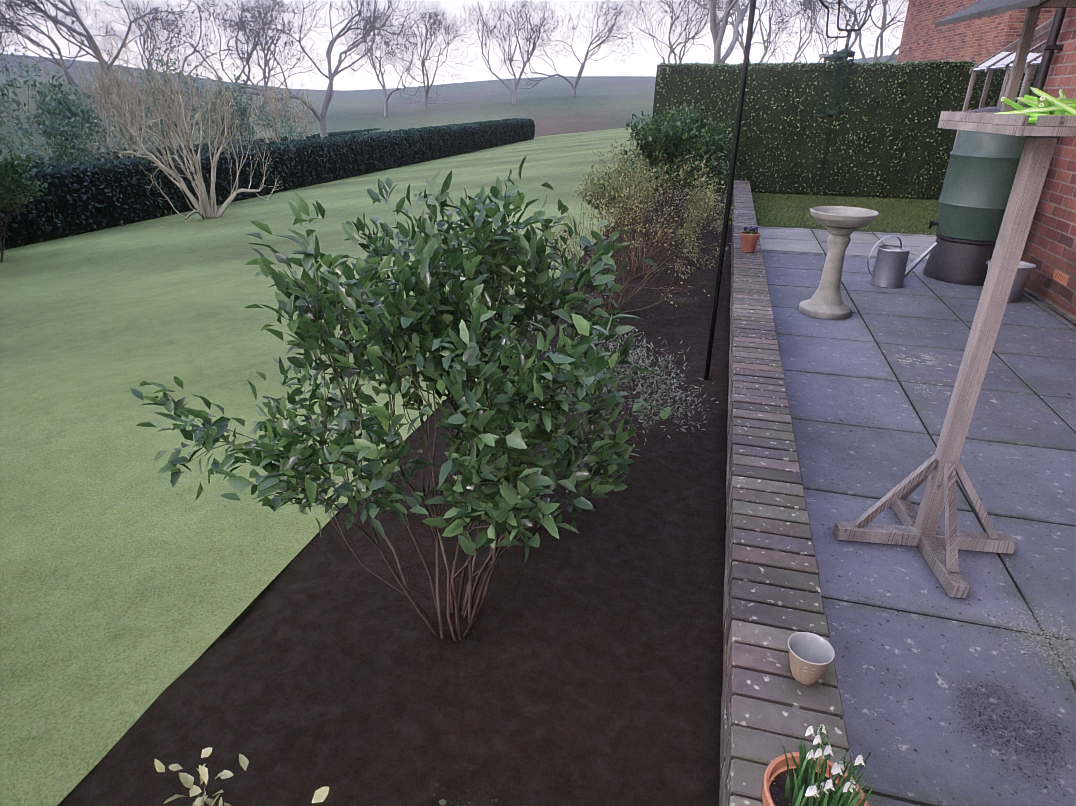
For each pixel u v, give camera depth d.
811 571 1.725
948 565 1.933
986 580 1.968
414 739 1.473
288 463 1.137
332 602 1.861
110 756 1.428
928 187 9.262
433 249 1.246
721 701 1.557
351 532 2.173
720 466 2.571
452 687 1.605
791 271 5.438
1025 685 1.616
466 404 1.060
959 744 1.468
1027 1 1.371
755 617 1.569
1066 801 1.350
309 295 1.238
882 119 9.089
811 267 5.574
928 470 2.016
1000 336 3.987
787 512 1.964
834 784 1.064
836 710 1.331
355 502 1.325
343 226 1.493
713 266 5.624
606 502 2.327
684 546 2.105
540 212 1.401
